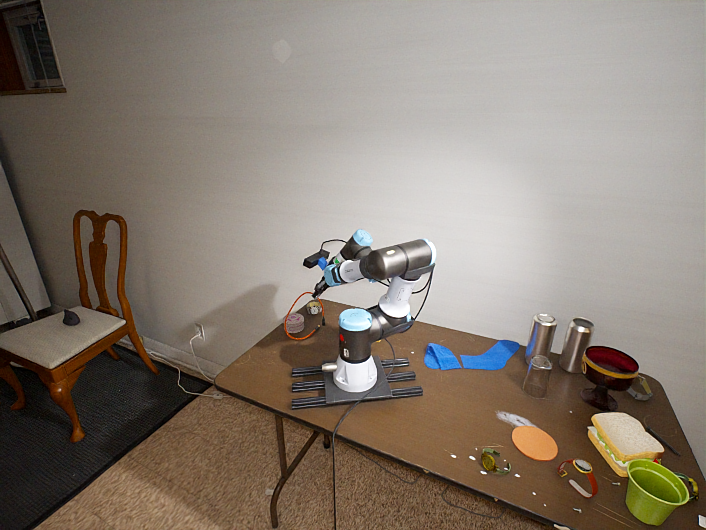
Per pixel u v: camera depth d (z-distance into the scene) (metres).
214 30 1.409
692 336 1.056
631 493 0.702
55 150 2.149
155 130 1.731
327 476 1.582
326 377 1.046
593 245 1.089
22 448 1.706
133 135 1.810
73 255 2.471
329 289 1.591
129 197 1.990
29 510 1.435
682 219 0.976
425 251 0.880
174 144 1.707
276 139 1.452
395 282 0.939
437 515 1.427
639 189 0.995
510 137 1.089
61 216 2.369
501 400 0.997
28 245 2.573
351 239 1.109
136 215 2.017
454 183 1.206
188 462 1.645
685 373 1.096
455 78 1.101
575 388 1.041
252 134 1.495
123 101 1.760
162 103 1.654
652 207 0.996
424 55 1.117
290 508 1.451
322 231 1.504
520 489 0.758
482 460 0.807
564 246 1.125
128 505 1.461
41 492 1.505
